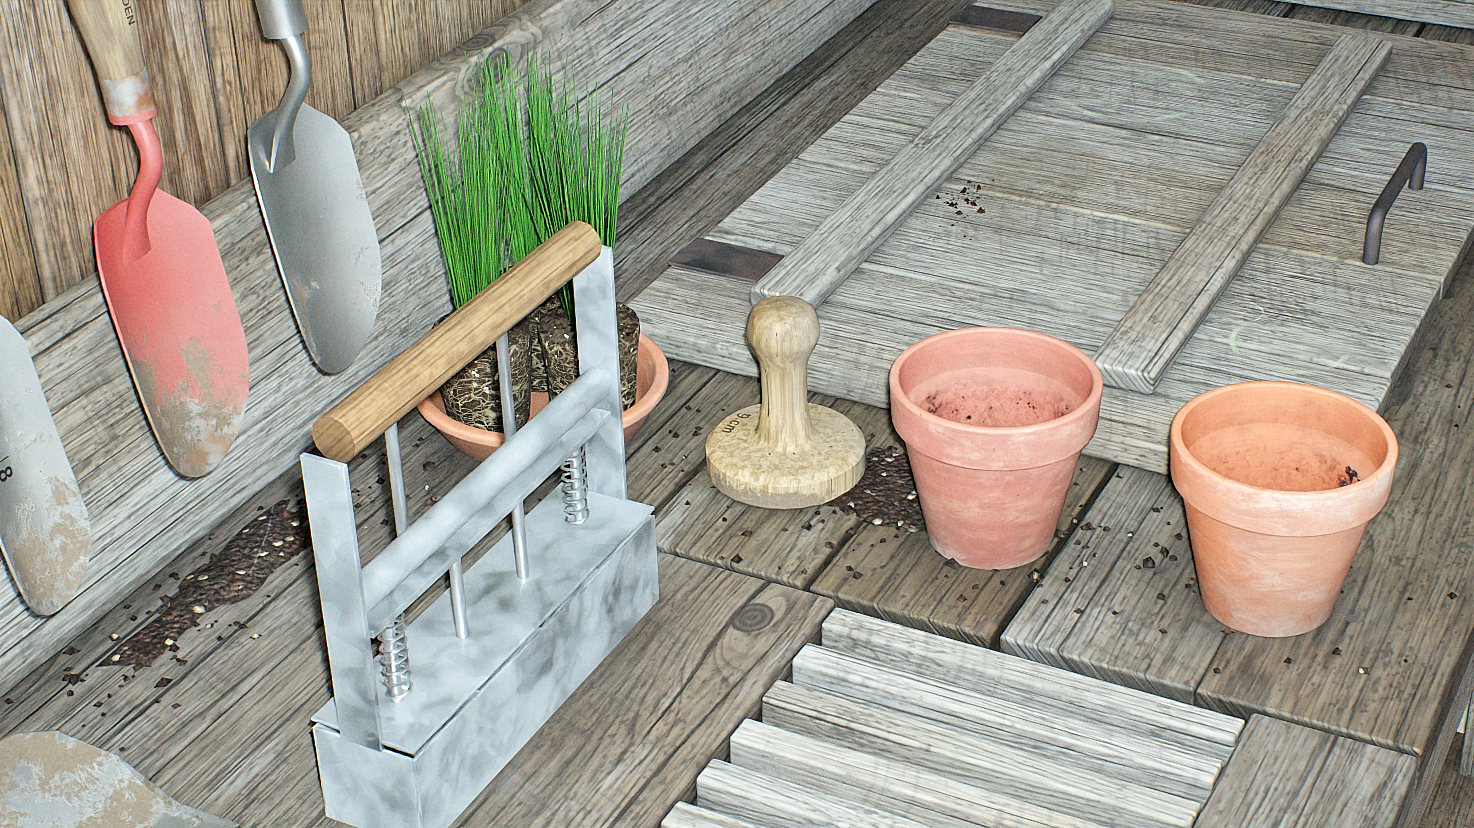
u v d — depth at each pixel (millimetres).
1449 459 1303
